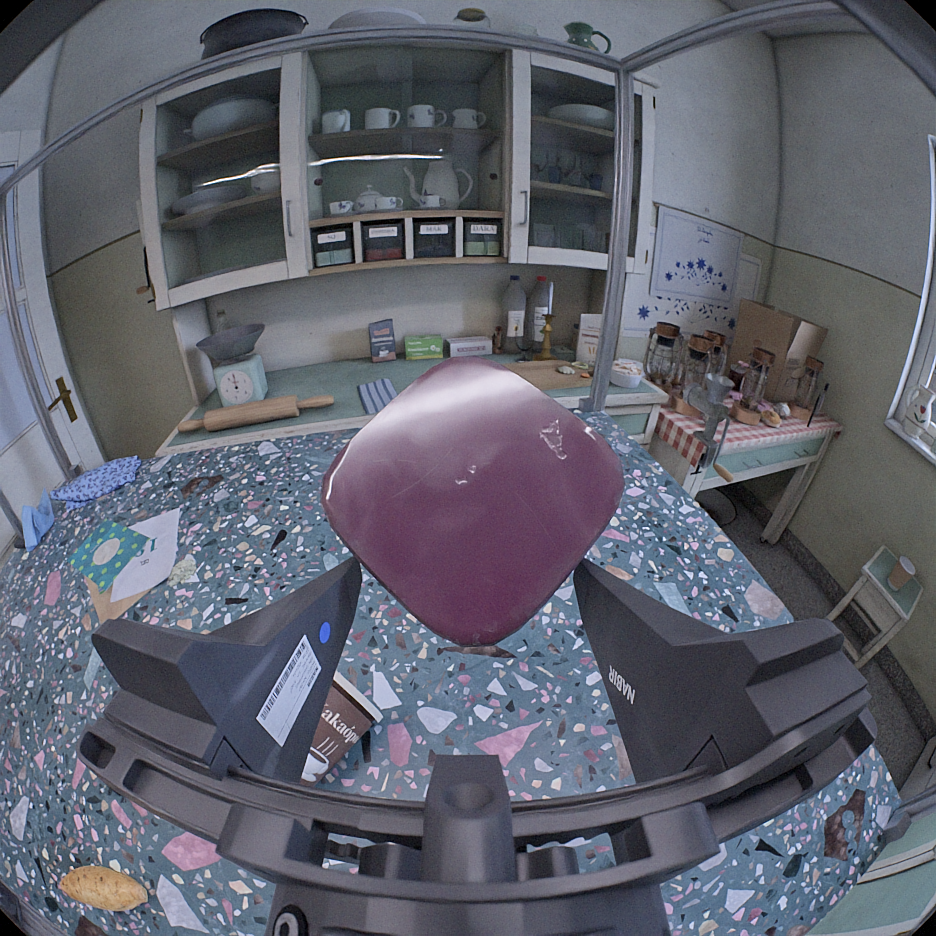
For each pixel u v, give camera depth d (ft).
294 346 3.876
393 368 3.795
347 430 2.574
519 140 2.324
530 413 0.388
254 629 0.234
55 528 1.555
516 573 0.329
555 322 4.435
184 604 1.301
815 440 3.927
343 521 0.357
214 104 1.610
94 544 1.501
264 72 1.494
